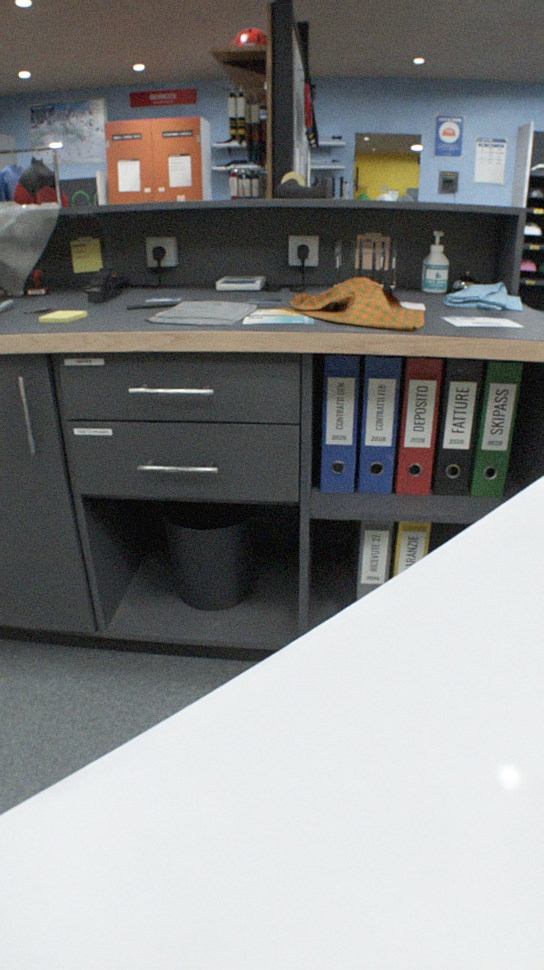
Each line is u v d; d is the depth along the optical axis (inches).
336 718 2.91
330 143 207.19
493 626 3.55
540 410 49.98
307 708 2.98
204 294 60.16
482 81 200.95
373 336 41.86
